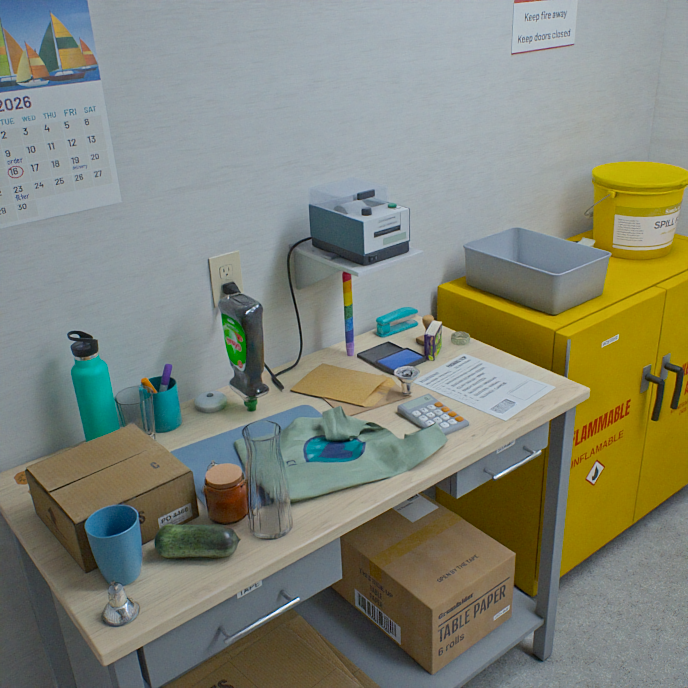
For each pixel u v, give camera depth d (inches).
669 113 105.92
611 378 85.32
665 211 91.74
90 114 60.25
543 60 90.35
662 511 108.78
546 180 97.71
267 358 78.94
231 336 67.80
